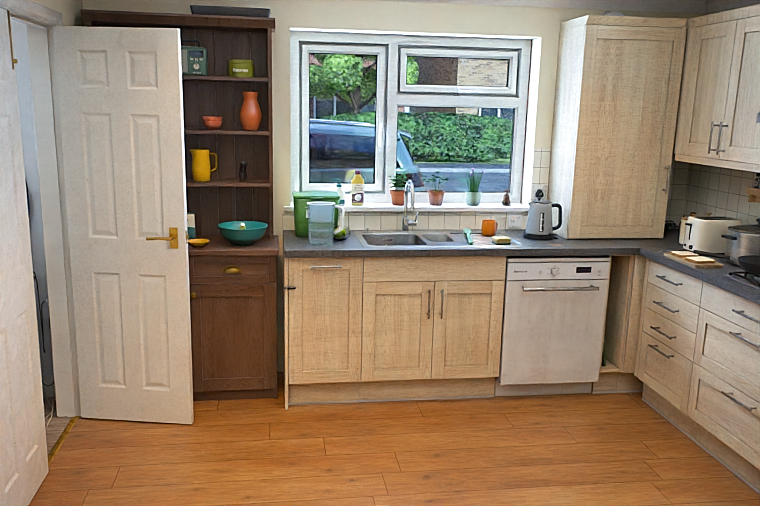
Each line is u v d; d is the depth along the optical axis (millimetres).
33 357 3032
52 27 3394
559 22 4279
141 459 3367
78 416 3803
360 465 3354
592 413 3987
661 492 3187
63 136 3465
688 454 3544
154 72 3363
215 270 3860
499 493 3142
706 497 3158
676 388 3738
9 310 2761
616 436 3716
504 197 4527
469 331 4003
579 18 4012
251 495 3081
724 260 3711
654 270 3924
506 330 4010
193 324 3898
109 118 3430
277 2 4025
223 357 3970
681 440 3692
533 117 4419
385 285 3866
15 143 2843
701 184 4453
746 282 3221
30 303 2999
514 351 4045
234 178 4135
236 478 3216
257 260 3874
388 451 3495
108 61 3367
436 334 3970
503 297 3980
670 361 3791
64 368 3747
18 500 2851
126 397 3725
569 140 4156
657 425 3858
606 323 4358
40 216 3848
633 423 3874
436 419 3861
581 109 4030
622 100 4062
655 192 4211
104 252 3569
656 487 3228
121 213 3518
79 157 3479
